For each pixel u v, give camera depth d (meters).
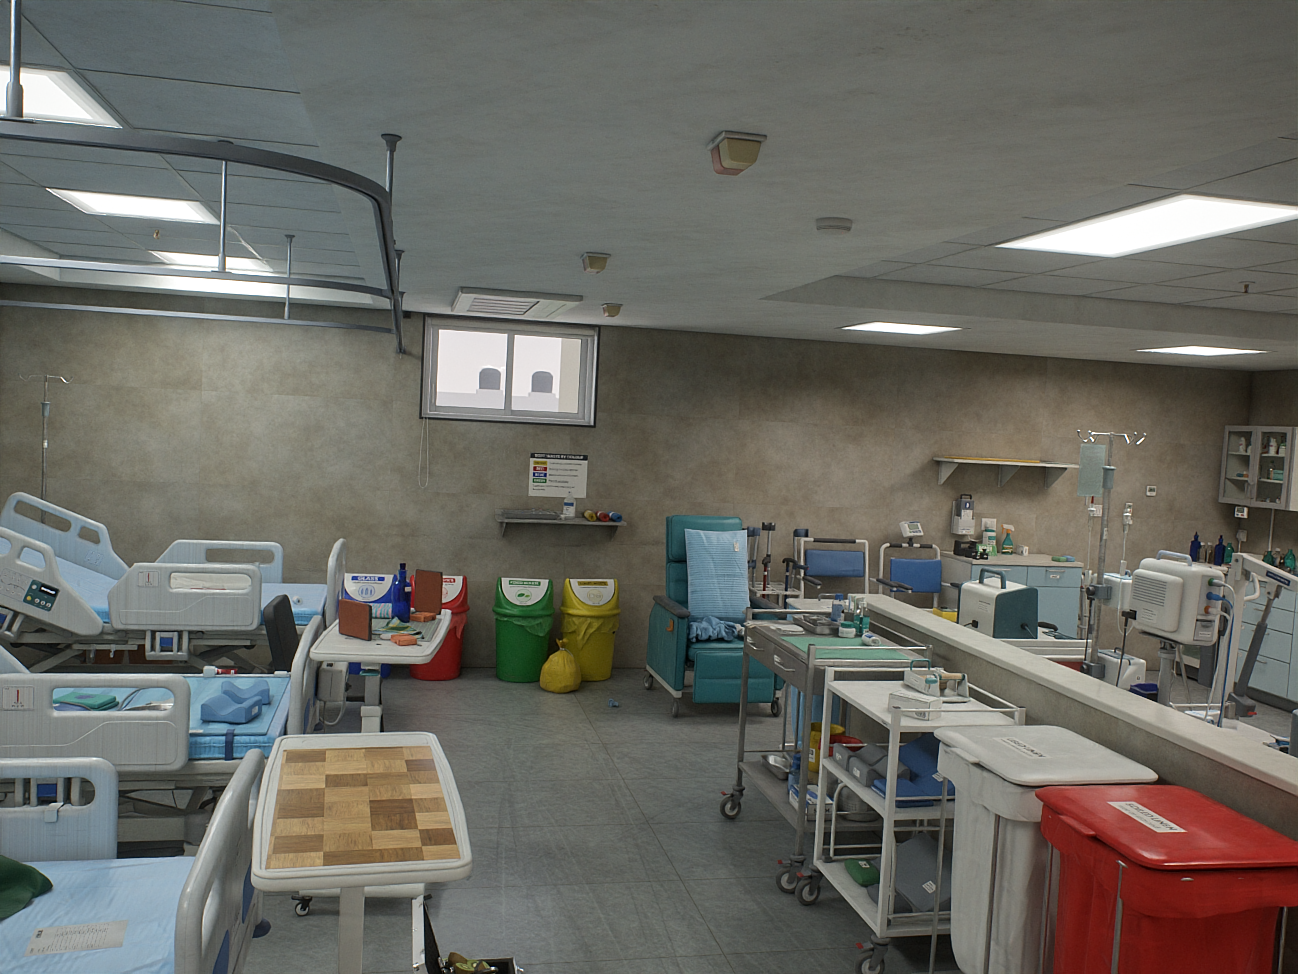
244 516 7.304
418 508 7.536
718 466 7.958
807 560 8.006
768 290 5.252
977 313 5.913
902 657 4.315
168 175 4.032
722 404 7.930
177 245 5.905
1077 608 8.083
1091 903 2.646
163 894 2.544
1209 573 3.377
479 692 7.026
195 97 2.963
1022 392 8.417
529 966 3.577
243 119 3.170
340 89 2.273
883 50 1.869
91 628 5.377
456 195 3.331
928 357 8.235
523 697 6.960
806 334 7.599
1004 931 3.031
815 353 8.048
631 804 5.131
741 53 1.922
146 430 7.139
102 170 4.005
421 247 4.448
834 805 4.115
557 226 3.783
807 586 8.168
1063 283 5.572
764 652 4.700
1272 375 8.622
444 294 6.222
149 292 7.062
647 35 1.857
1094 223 4.001
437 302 6.711
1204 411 8.760
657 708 6.866
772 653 4.599
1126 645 8.768
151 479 7.167
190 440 7.199
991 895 3.015
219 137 3.390
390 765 2.677
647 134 2.501
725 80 2.078
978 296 5.907
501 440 7.620
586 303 6.302
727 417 7.945
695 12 1.741
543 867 4.364
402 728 6.150
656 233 3.818
